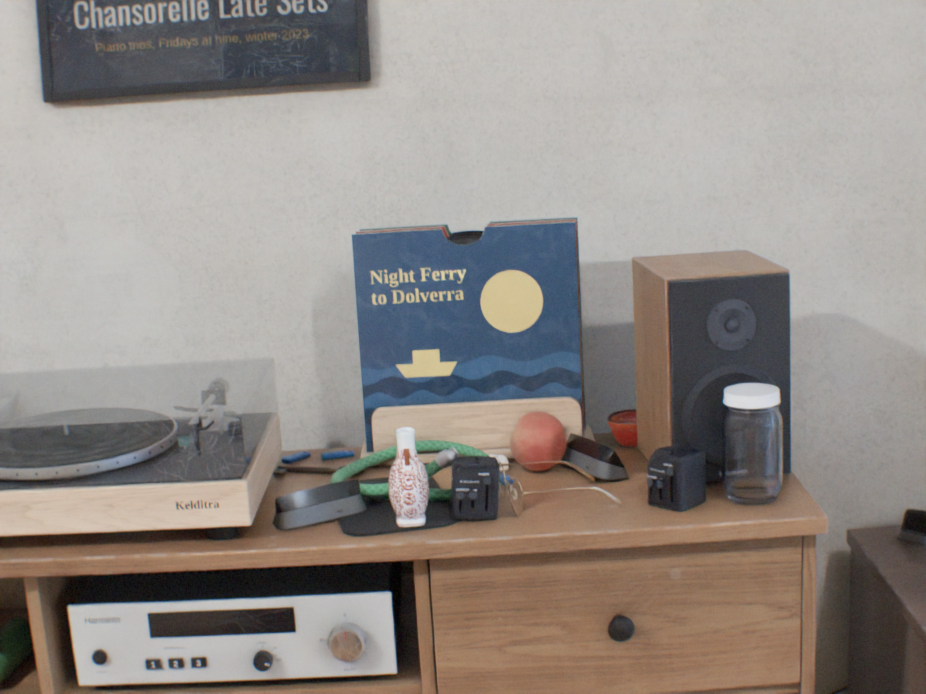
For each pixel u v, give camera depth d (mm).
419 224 2186
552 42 2135
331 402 2240
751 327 1852
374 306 2036
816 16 2135
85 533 1833
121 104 2138
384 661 1823
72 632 1806
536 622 1799
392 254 2022
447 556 1752
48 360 2216
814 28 2139
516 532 1763
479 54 2136
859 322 2233
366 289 2031
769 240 2204
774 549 1787
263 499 1944
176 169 2160
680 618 1803
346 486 1849
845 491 2290
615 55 2141
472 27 2128
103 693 1830
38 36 2093
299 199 2174
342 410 2243
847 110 2165
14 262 2183
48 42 2096
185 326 2210
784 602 1802
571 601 1794
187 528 1837
